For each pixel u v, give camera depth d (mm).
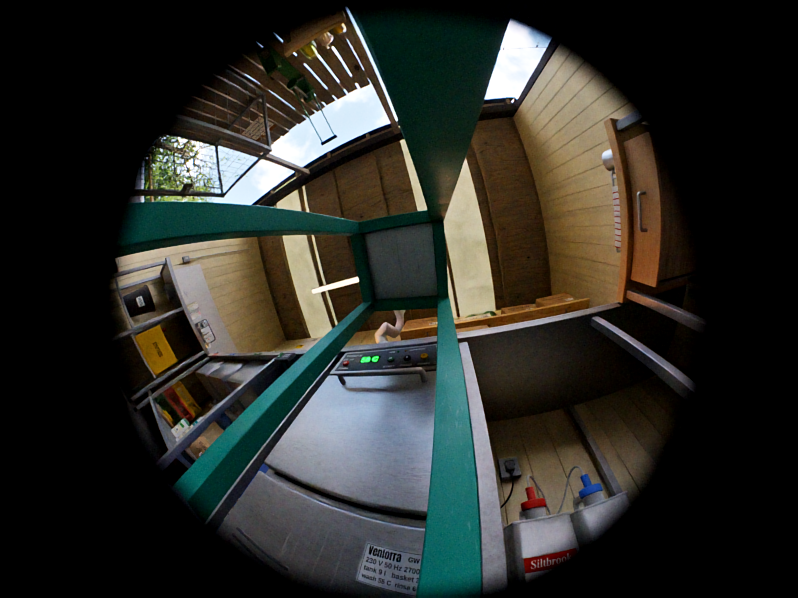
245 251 2271
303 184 2057
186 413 1071
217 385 897
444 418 165
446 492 97
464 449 129
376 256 576
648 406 418
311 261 2471
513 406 727
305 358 302
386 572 100
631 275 393
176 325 1204
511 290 1967
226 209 143
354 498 207
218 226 137
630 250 373
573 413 596
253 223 184
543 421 677
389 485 225
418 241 535
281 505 189
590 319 514
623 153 266
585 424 555
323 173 1975
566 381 627
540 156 1260
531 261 1832
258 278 2492
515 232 1796
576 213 1090
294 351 855
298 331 2845
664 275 279
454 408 175
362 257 547
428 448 280
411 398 414
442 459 124
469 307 2153
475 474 106
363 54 550
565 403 672
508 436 683
